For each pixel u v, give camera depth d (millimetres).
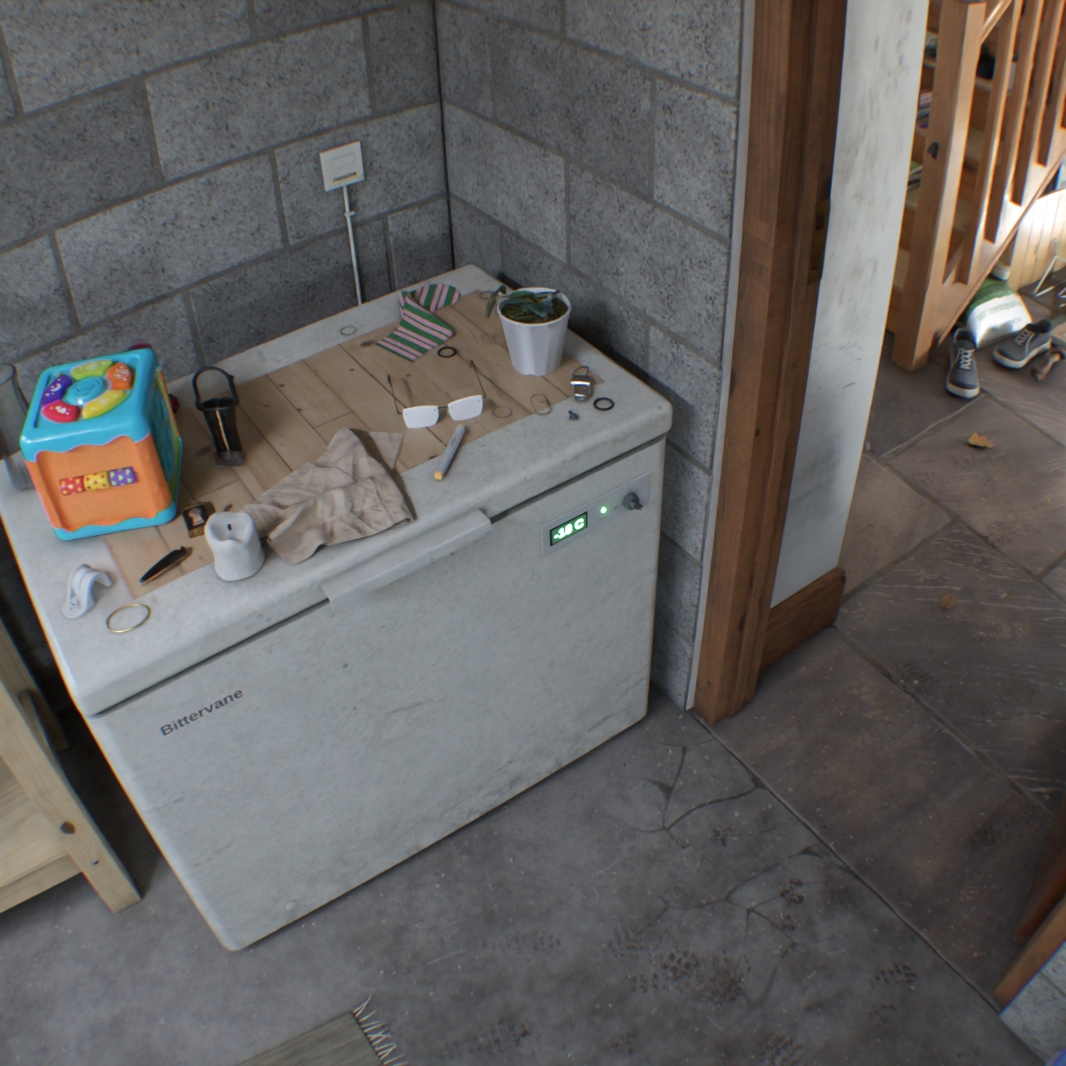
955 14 2410
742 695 2241
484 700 1849
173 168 1767
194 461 1617
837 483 2134
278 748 1594
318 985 1840
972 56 2492
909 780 2134
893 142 1614
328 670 1562
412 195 2123
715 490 1871
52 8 1451
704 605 2080
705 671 2193
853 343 1877
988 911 1887
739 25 1281
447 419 1670
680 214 1583
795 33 1254
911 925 1885
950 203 2819
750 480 1794
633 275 1759
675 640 2188
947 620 2460
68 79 1541
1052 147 3026
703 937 1900
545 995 1825
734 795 2134
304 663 1523
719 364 1688
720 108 1392
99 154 1661
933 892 1932
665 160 1547
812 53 1285
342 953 1892
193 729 1458
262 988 1831
